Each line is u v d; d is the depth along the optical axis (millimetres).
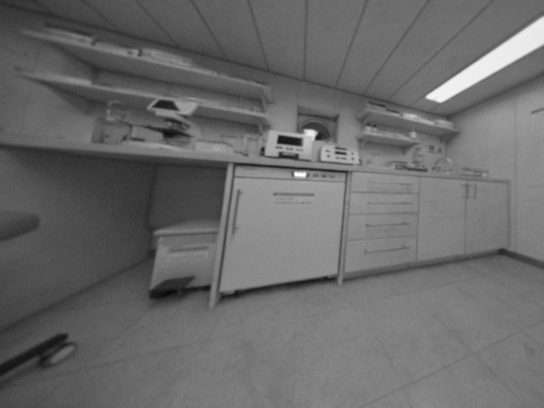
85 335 504
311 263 768
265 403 369
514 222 1251
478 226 1159
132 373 414
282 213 734
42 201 562
